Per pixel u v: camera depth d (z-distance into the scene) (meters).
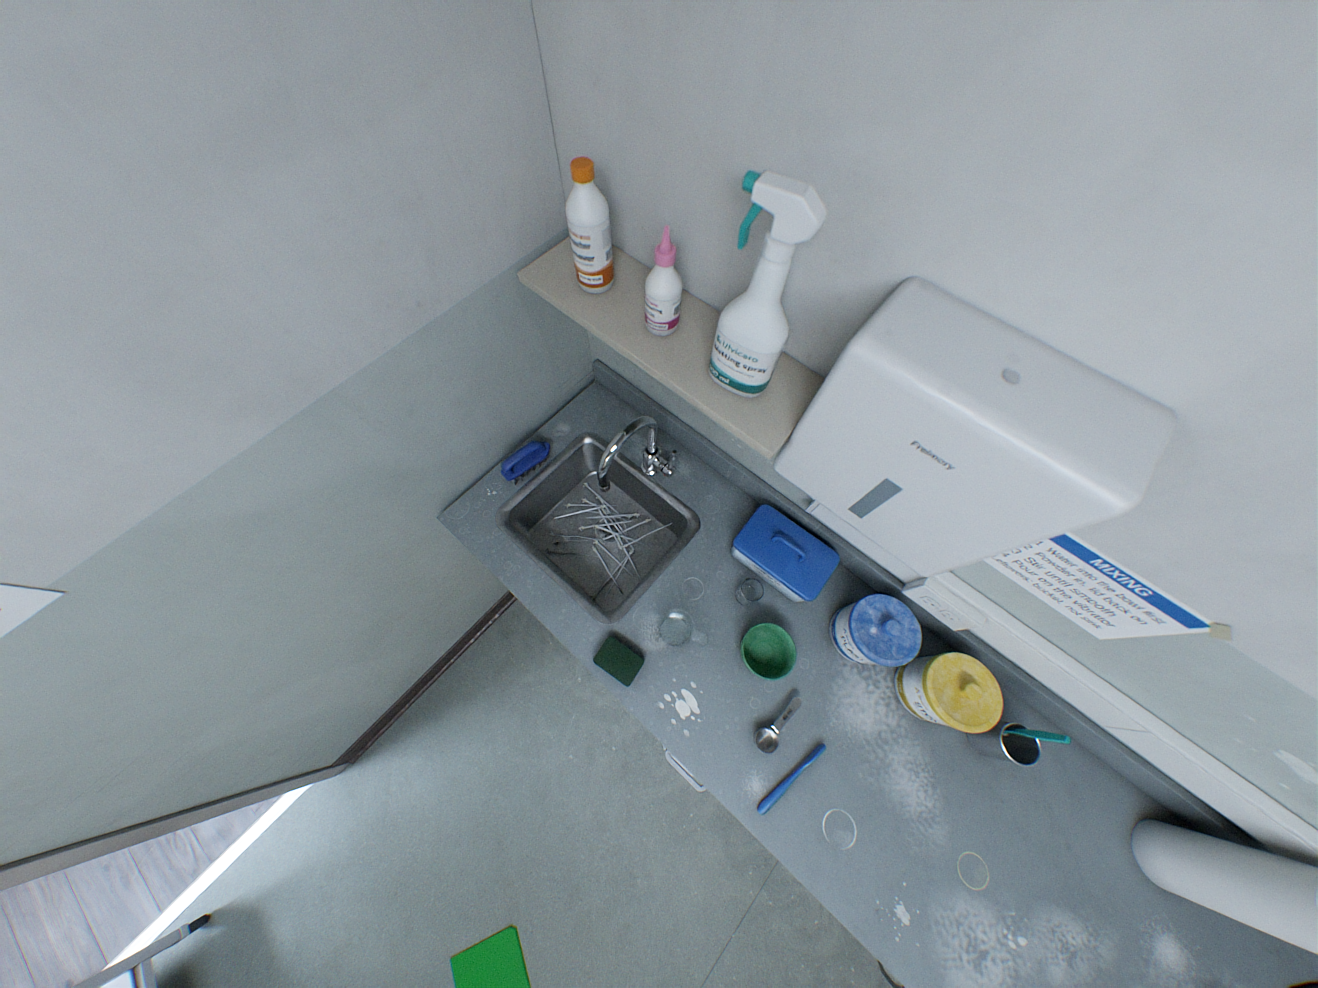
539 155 0.663
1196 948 0.715
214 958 1.369
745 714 0.850
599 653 0.864
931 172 0.384
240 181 0.435
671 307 0.612
